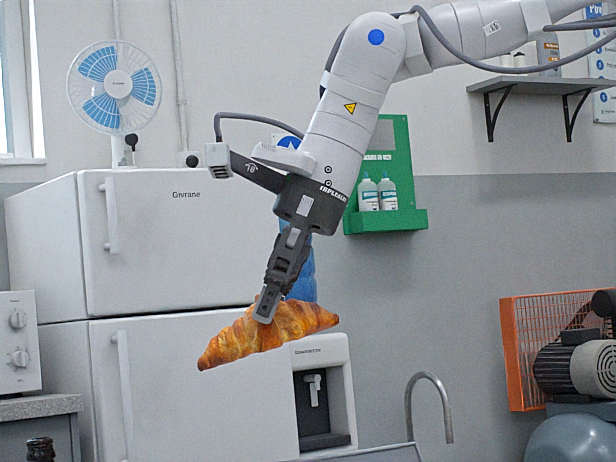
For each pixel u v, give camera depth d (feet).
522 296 13.994
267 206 10.451
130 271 9.689
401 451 6.876
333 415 11.925
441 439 13.785
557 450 13.057
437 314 13.954
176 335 9.846
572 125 15.361
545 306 14.479
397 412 13.494
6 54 11.871
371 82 4.273
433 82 14.309
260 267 10.345
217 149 4.231
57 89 11.734
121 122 10.936
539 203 15.018
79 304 9.736
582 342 13.476
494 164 14.686
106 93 10.686
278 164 4.214
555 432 13.231
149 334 9.717
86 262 9.579
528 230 14.867
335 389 11.877
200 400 9.898
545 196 15.086
